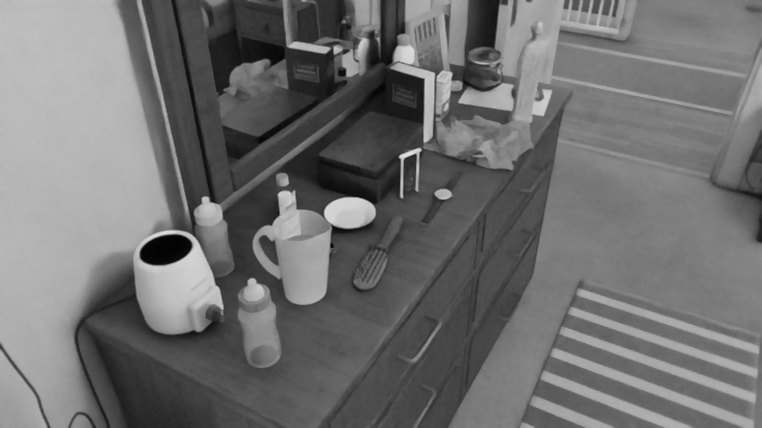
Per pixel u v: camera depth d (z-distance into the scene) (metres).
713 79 3.851
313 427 0.931
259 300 0.951
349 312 1.121
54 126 0.984
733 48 4.257
